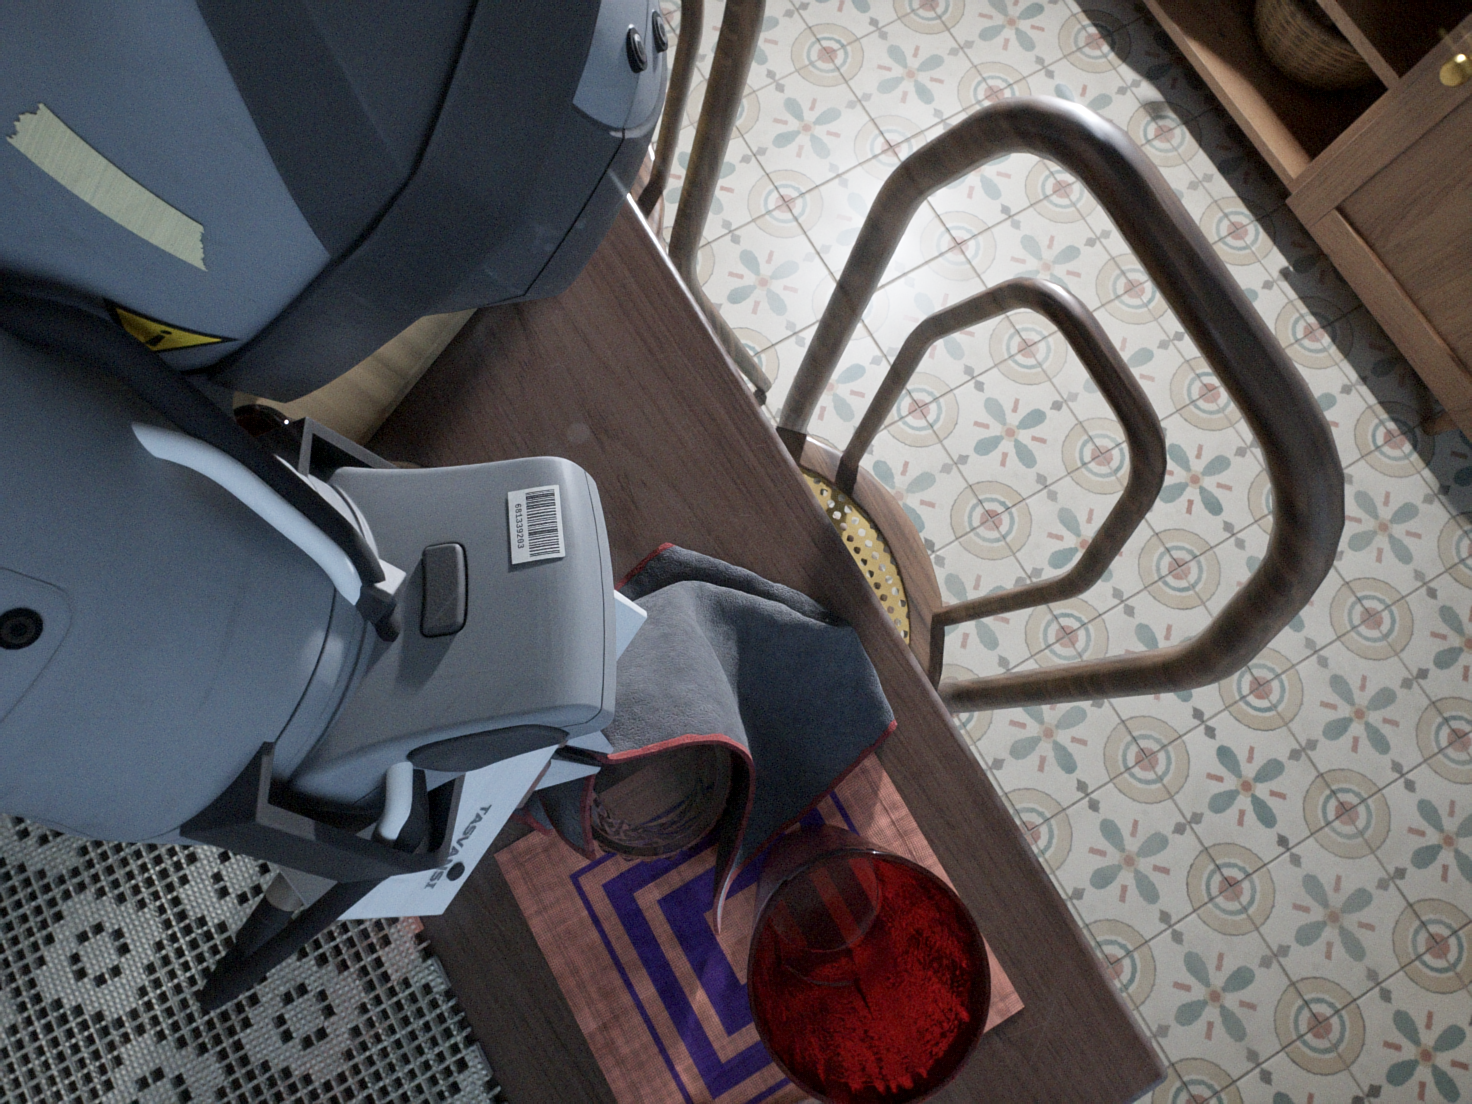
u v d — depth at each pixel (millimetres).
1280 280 1334
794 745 454
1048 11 1424
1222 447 1282
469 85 110
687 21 653
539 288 148
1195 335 387
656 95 149
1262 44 1269
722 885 393
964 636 1229
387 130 109
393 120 109
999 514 1264
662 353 500
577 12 115
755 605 451
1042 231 1349
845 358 1308
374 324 147
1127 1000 1138
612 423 492
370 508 193
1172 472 1275
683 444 489
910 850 447
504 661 176
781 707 455
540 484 193
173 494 145
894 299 1327
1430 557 1252
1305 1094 1117
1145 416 453
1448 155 1034
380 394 482
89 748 141
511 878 444
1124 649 1226
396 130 110
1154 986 1142
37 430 124
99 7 103
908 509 1264
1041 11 1424
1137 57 1408
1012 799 1186
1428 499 1268
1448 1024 1134
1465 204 1045
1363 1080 1121
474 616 180
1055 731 1204
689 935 439
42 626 123
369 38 103
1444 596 1241
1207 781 1191
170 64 107
